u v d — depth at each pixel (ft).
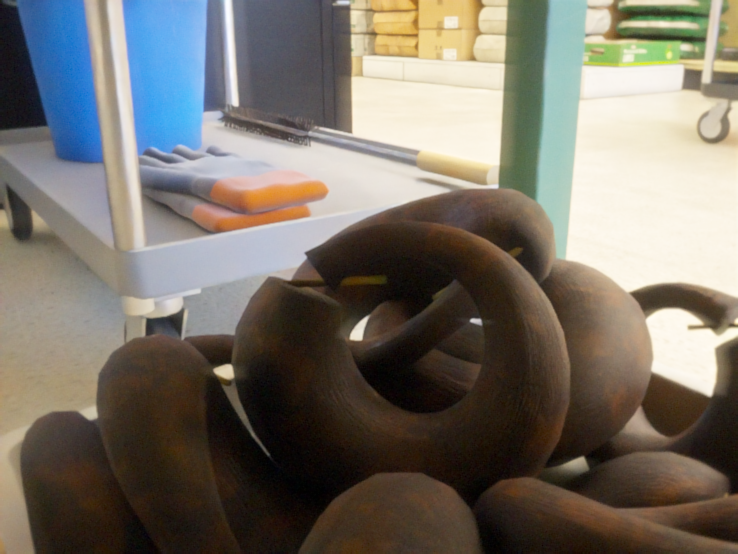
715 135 6.518
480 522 0.641
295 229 1.941
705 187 4.859
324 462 0.766
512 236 0.898
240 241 1.854
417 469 0.746
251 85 4.962
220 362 0.989
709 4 11.582
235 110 4.113
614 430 0.877
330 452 0.767
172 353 0.640
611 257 3.420
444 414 0.777
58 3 2.881
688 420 1.138
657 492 0.849
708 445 0.946
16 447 0.993
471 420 0.738
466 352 0.999
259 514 0.746
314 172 2.926
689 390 1.137
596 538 0.542
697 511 0.734
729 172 5.348
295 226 1.939
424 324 0.848
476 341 1.011
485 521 0.633
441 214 1.029
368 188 2.637
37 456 0.602
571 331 0.918
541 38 1.509
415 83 13.199
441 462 0.738
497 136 7.040
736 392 0.929
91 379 2.279
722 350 0.958
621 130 7.423
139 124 3.133
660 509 0.765
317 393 0.772
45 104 3.194
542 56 1.517
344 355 0.807
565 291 0.998
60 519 0.549
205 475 0.560
